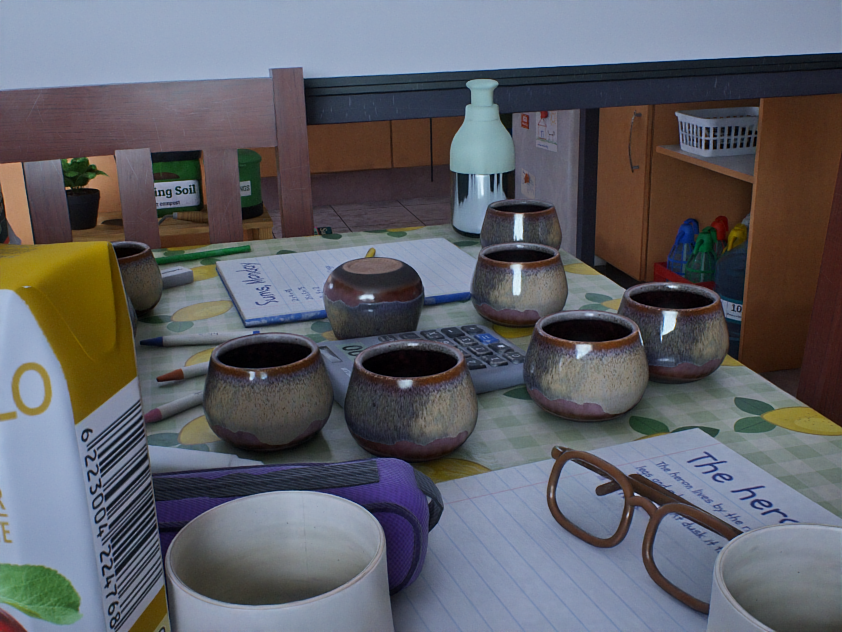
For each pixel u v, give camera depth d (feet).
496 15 4.289
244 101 3.803
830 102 8.056
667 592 1.447
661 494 1.557
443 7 4.221
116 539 0.986
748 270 8.366
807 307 8.616
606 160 10.713
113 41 3.933
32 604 0.930
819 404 3.169
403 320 2.452
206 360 2.415
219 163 3.863
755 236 8.266
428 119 15.449
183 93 3.761
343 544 1.314
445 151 15.676
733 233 9.544
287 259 3.191
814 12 4.668
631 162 9.940
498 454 1.901
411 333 2.388
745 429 1.978
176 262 3.277
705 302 2.266
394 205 15.539
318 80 4.198
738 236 9.522
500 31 4.315
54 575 0.934
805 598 1.239
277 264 3.137
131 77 3.990
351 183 15.670
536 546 1.585
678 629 1.376
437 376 1.803
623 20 4.442
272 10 4.049
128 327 1.000
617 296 2.814
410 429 1.796
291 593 1.363
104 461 0.958
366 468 1.464
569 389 1.956
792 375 8.633
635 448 1.903
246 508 1.307
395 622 1.406
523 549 1.578
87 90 3.680
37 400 0.881
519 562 1.543
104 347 0.949
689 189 10.044
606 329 2.128
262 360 2.067
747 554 1.198
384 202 15.767
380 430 1.809
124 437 0.995
